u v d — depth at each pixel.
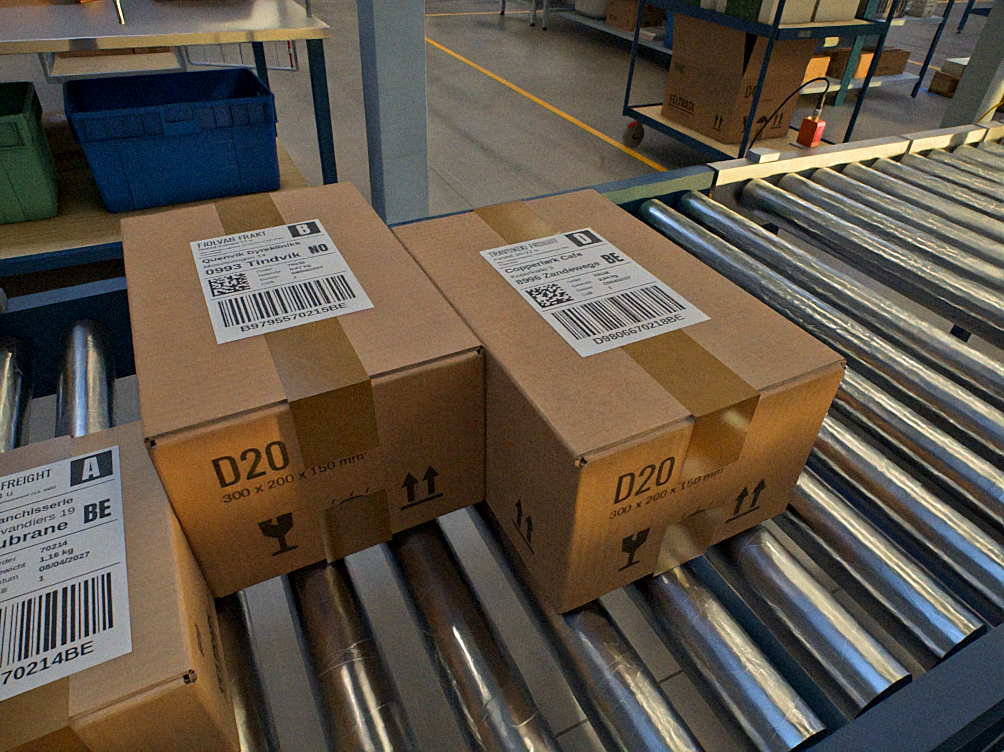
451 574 0.460
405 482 0.452
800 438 0.439
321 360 0.401
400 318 0.439
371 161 2.221
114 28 1.702
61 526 0.361
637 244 0.527
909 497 0.522
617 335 0.426
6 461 0.399
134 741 0.306
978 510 0.537
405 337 0.422
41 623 0.316
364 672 0.404
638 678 0.403
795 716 0.385
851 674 0.413
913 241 0.897
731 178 1.025
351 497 0.437
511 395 0.399
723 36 2.927
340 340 0.417
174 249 0.509
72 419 0.576
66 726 0.279
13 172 1.941
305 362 0.399
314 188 0.605
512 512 0.457
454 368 0.413
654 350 0.414
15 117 1.857
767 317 0.446
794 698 0.396
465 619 0.432
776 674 0.409
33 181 1.978
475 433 0.456
